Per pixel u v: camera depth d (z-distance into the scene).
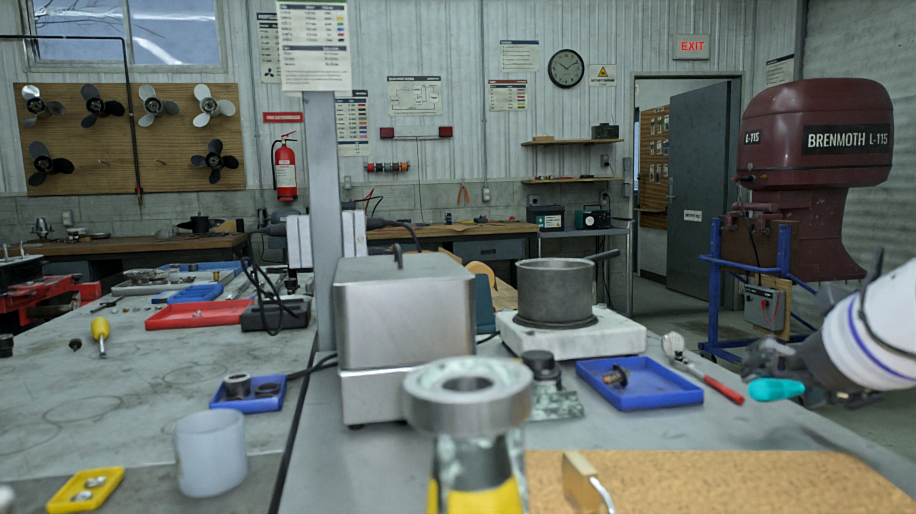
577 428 0.765
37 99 3.997
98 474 0.672
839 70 4.030
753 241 2.916
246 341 1.252
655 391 0.880
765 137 2.988
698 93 5.534
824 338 0.614
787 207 3.042
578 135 4.769
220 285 1.810
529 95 4.663
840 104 2.887
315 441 0.751
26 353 1.217
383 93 4.474
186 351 1.190
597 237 4.902
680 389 0.885
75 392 0.968
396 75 4.475
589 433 0.749
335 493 0.624
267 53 4.296
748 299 2.976
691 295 5.823
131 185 4.243
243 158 4.349
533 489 0.615
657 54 4.793
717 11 4.828
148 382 1.006
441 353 0.779
